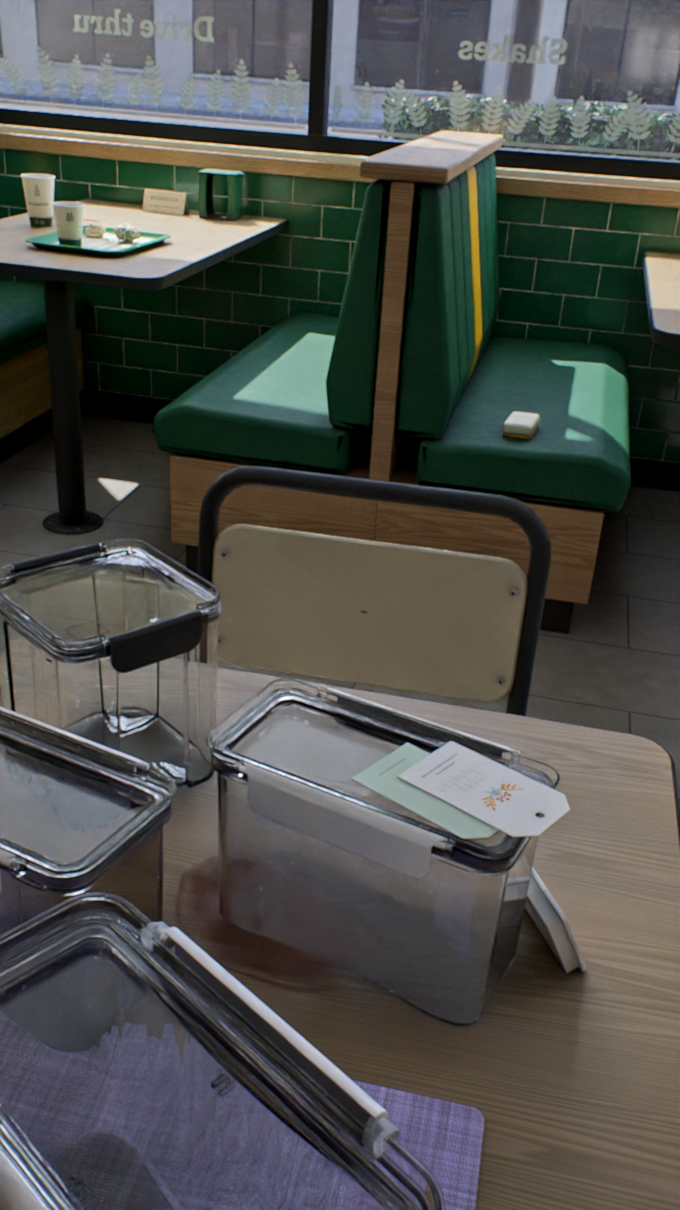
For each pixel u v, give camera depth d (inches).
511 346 134.98
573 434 102.98
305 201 138.99
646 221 131.21
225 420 103.46
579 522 100.04
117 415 157.71
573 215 132.70
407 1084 23.42
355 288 95.56
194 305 148.11
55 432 117.65
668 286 112.13
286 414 104.36
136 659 28.41
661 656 103.38
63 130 143.66
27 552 115.80
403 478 104.56
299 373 117.47
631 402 140.69
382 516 104.15
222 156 138.54
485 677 46.99
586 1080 23.80
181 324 149.67
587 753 35.05
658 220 130.88
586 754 34.99
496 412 109.08
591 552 101.03
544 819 23.27
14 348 132.17
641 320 136.13
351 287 95.66
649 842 31.20
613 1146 22.42
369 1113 16.00
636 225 131.64
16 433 141.68
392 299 94.96
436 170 89.48
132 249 111.20
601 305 136.41
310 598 47.67
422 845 22.67
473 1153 21.99
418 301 94.83
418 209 91.59
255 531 46.92
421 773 24.74
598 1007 25.64
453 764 25.08
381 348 97.03
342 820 23.49
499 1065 24.00
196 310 148.34
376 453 101.38
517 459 98.71
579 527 100.25
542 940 27.46
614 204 131.19
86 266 103.61
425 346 96.37
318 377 116.81
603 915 28.41
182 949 19.16
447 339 96.23
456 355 101.00
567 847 30.77
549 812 23.50
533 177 132.17
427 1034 24.63
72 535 120.42
